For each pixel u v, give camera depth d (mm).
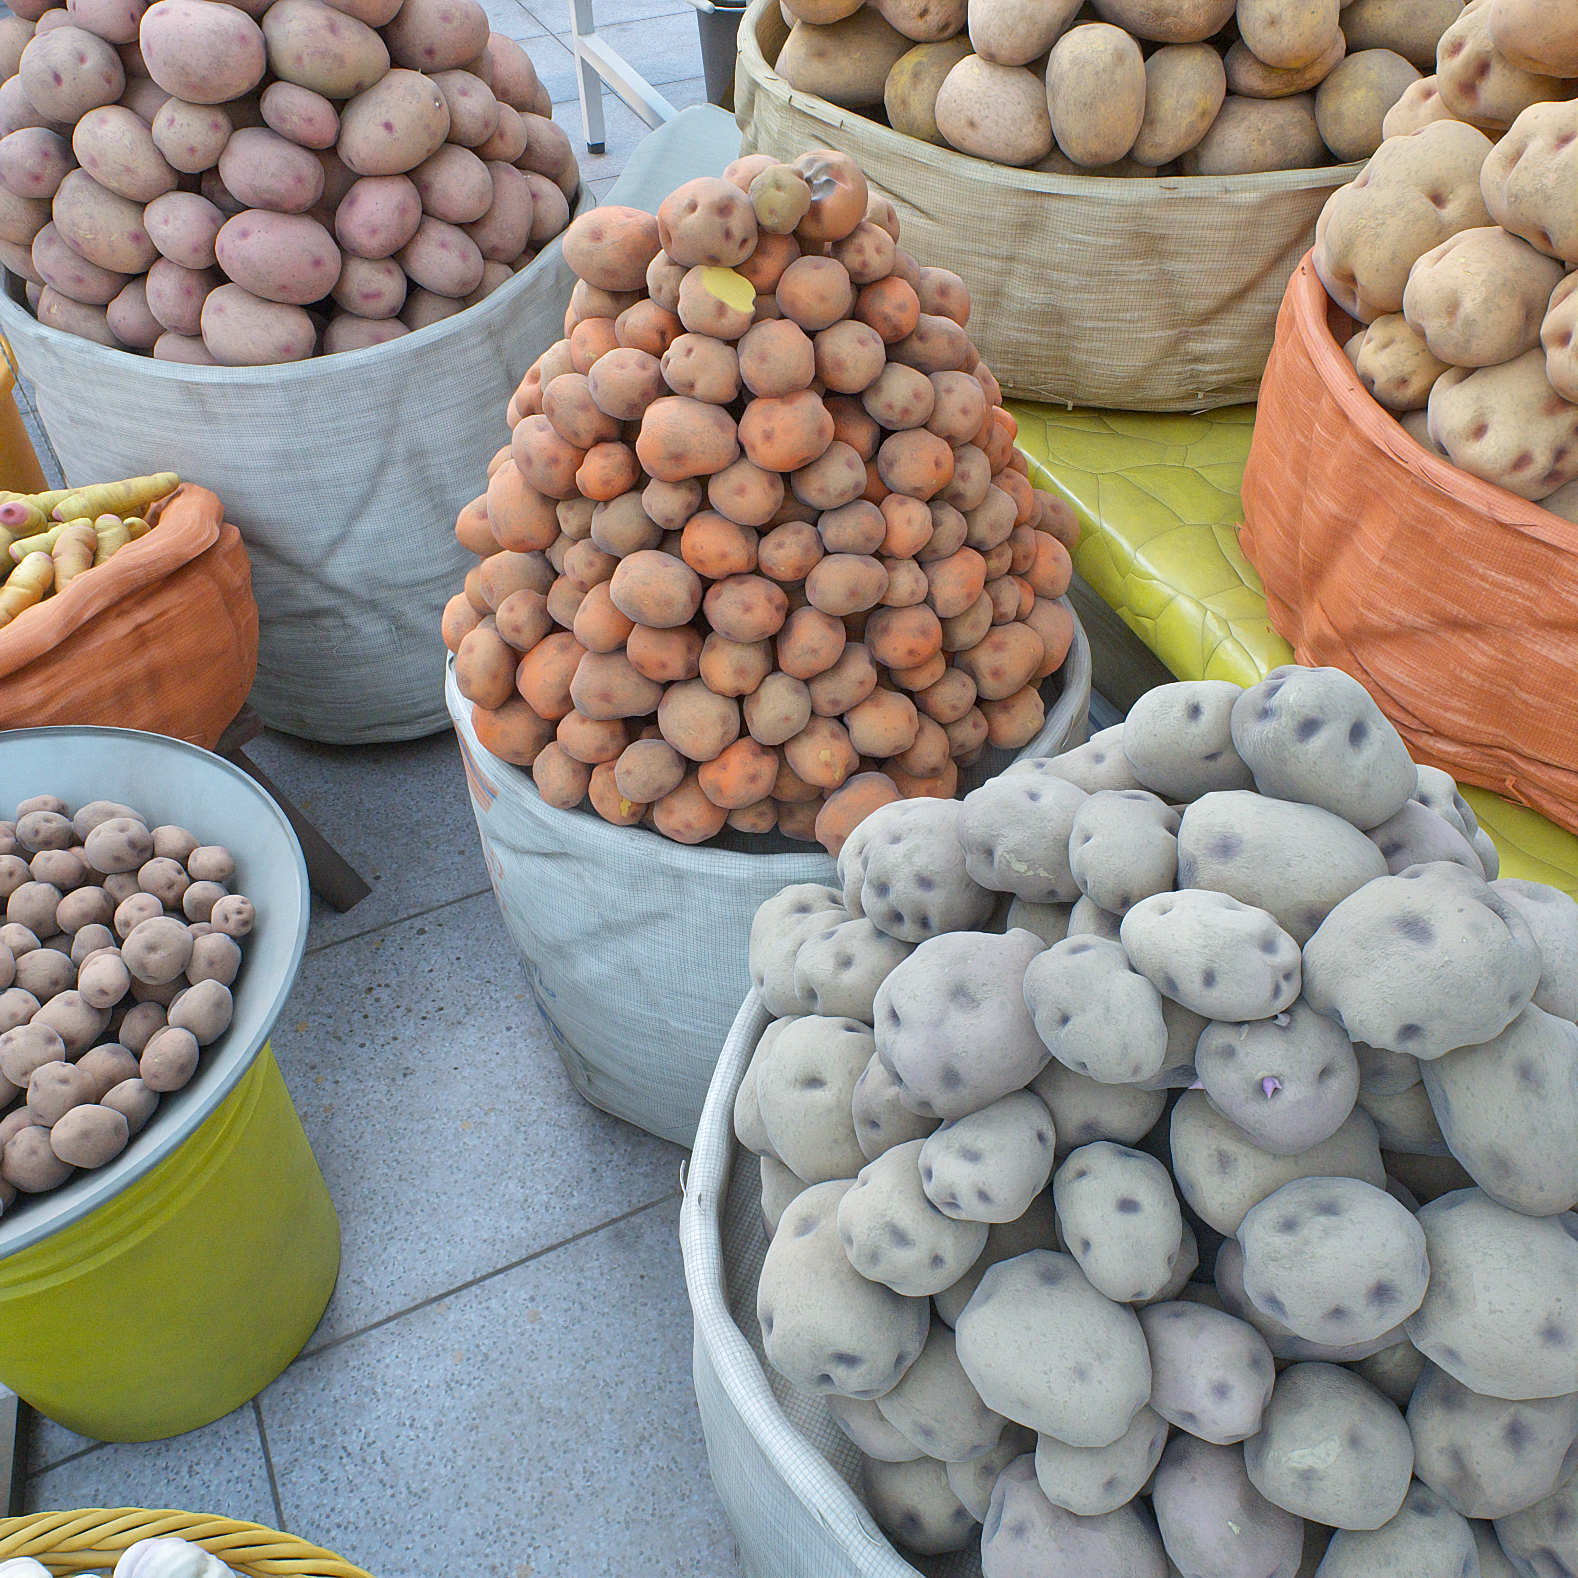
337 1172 1216
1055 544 952
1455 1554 514
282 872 907
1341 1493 504
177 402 1226
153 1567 507
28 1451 1057
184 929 865
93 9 1127
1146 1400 519
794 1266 567
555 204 1360
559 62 3079
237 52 1110
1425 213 743
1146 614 1005
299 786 1542
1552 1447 509
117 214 1179
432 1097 1267
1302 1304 485
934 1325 593
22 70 1140
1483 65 772
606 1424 1067
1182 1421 528
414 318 1294
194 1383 1016
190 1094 818
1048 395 1127
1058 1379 508
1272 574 904
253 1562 541
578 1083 1221
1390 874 547
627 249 809
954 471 851
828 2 998
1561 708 740
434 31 1209
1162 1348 529
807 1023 631
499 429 1354
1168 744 577
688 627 847
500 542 886
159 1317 937
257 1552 538
